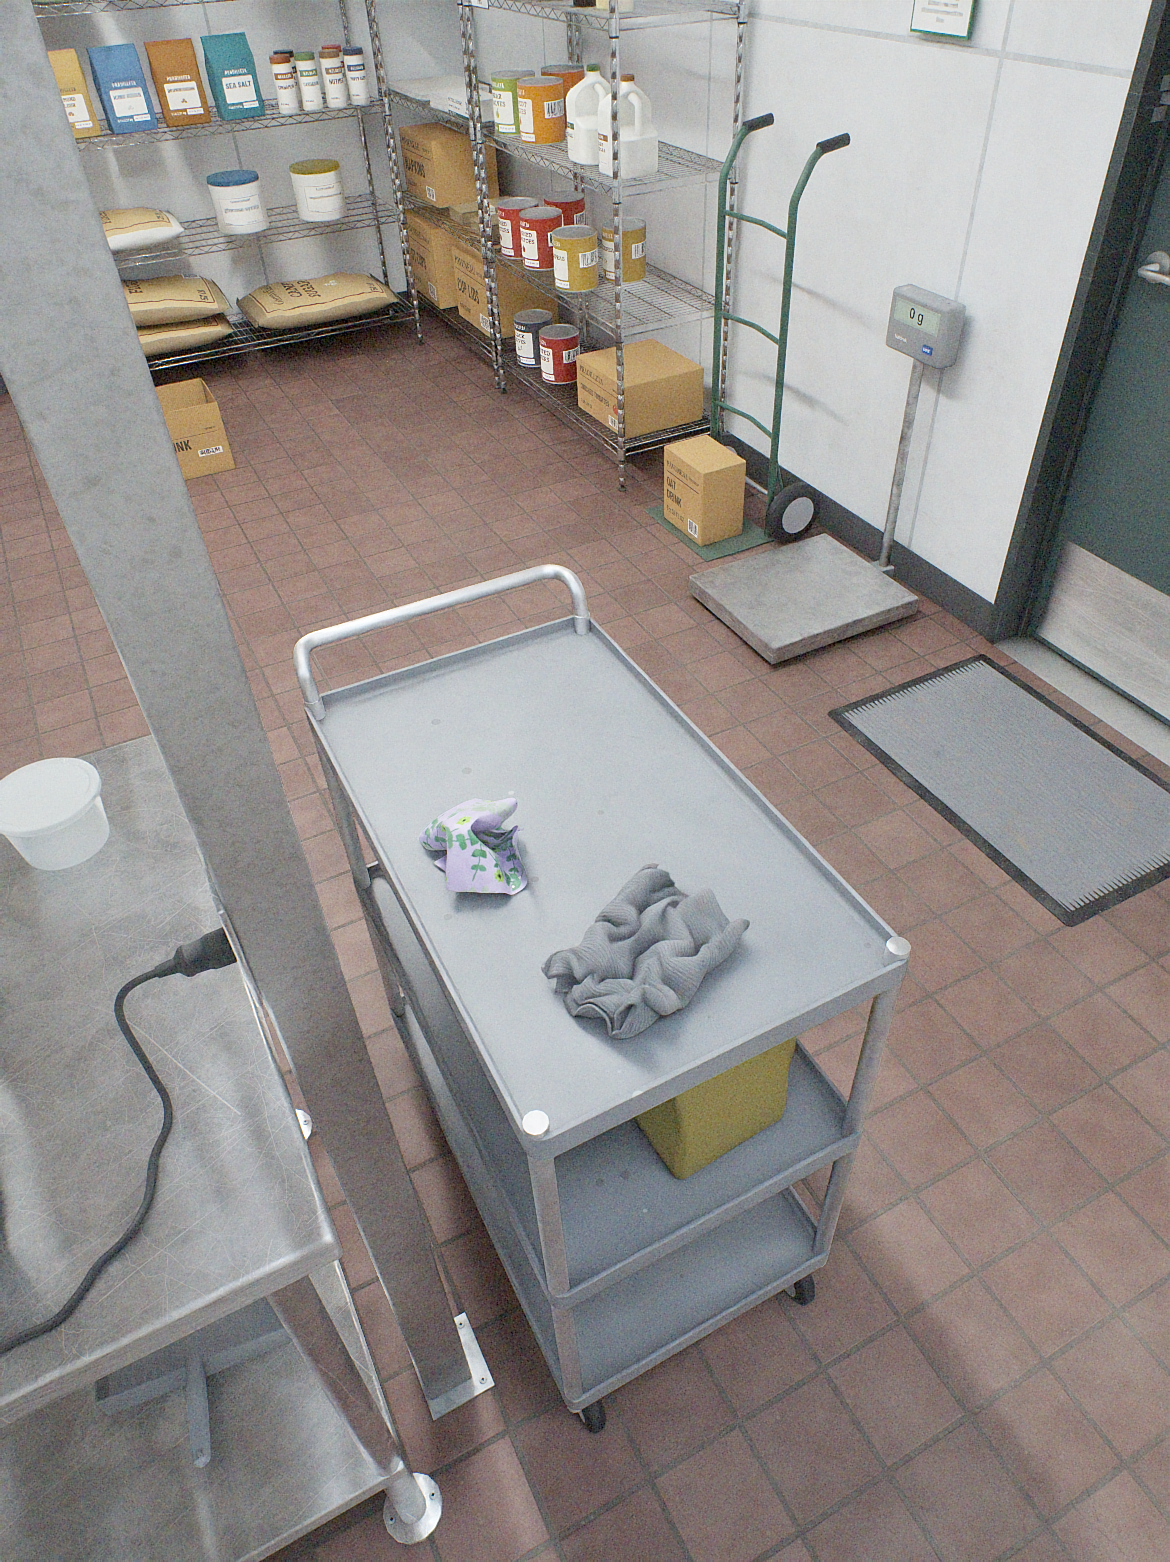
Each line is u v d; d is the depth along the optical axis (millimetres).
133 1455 1318
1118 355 2434
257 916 822
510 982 1093
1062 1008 2047
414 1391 1576
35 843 1201
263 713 2842
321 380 4644
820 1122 1341
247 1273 827
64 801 1254
